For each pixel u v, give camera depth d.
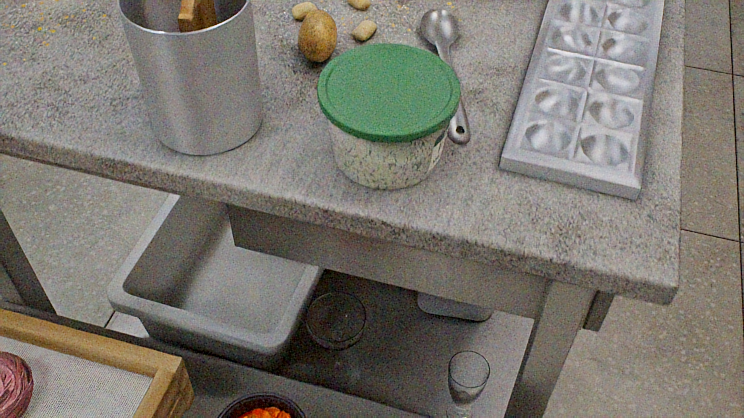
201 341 1.294
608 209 0.655
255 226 0.805
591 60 0.764
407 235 0.649
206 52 0.607
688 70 2.231
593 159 0.685
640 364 1.577
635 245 0.629
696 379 1.555
